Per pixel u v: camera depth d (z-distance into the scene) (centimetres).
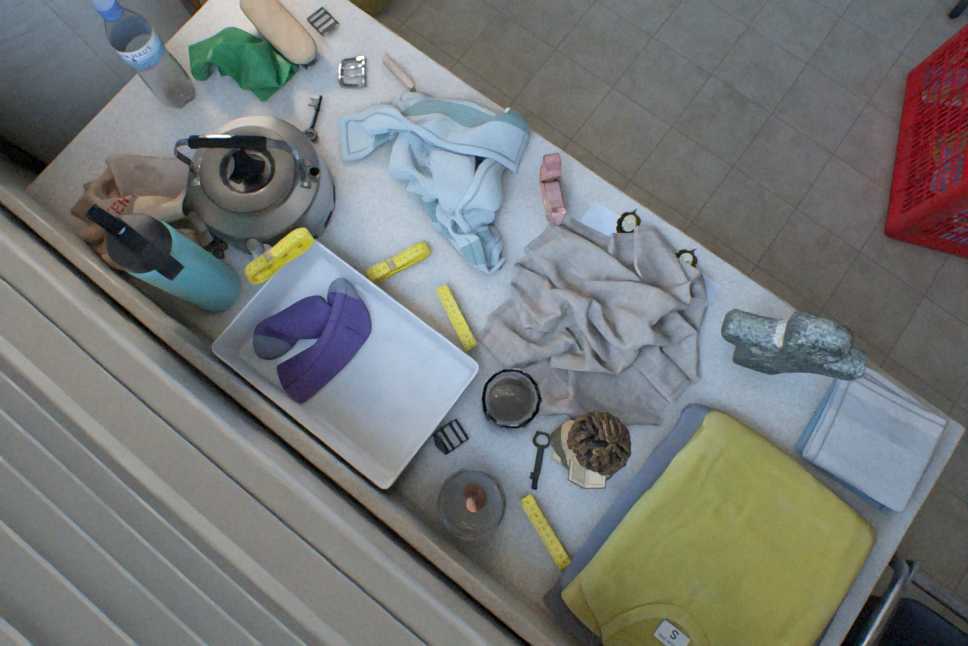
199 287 81.0
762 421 87.4
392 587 52.9
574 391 85.5
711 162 193.0
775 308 90.9
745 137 194.8
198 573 42.7
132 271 70.9
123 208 89.9
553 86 199.1
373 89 99.0
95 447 48.2
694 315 90.1
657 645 77.7
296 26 97.2
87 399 56.5
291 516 54.2
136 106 98.6
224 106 98.5
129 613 34.2
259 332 86.2
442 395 88.0
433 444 86.9
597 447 72.8
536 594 82.7
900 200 184.0
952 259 185.8
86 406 56.4
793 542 78.3
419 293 91.7
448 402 87.7
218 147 77.9
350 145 96.3
